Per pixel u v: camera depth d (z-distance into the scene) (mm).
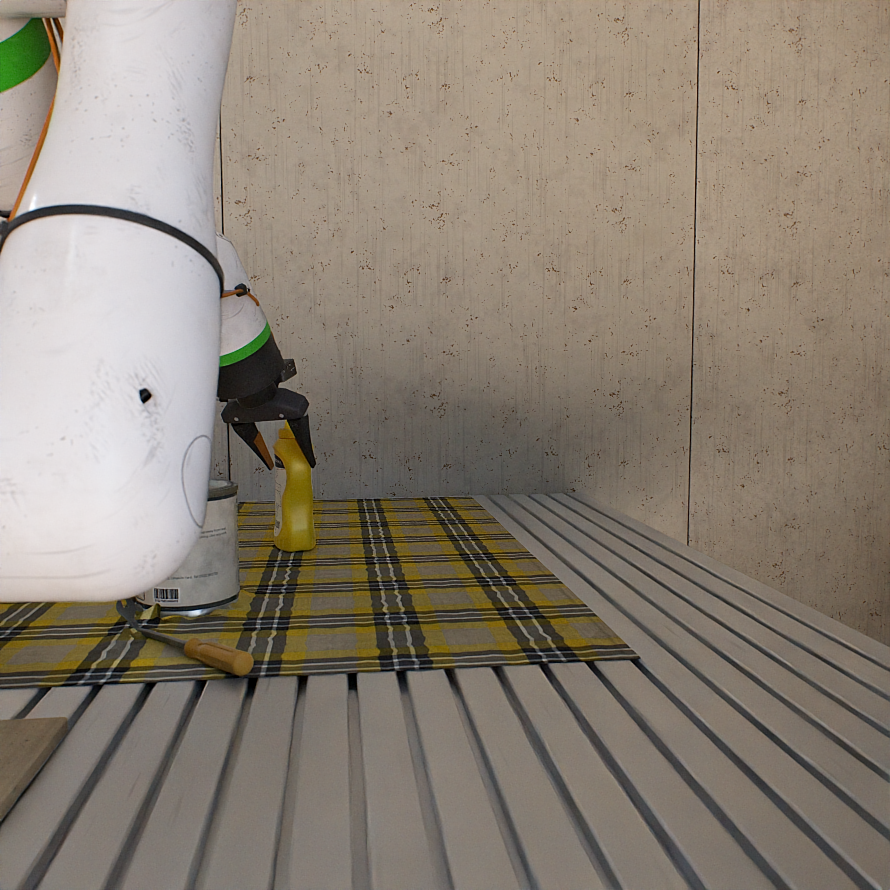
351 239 1641
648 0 1673
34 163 612
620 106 1685
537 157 1673
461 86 1641
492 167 1663
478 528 1314
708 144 1716
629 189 1703
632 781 507
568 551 1149
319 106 1610
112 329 395
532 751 546
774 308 1768
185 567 837
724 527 1799
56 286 396
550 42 1655
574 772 517
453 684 695
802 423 1800
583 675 682
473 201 1665
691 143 1711
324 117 1613
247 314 967
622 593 932
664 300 1735
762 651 750
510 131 1661
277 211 1618
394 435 1688
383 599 909
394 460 1693
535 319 1703
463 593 931
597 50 1669
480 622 824
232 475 1654
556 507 1517
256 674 685
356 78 1614
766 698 632
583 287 1710
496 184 1668
